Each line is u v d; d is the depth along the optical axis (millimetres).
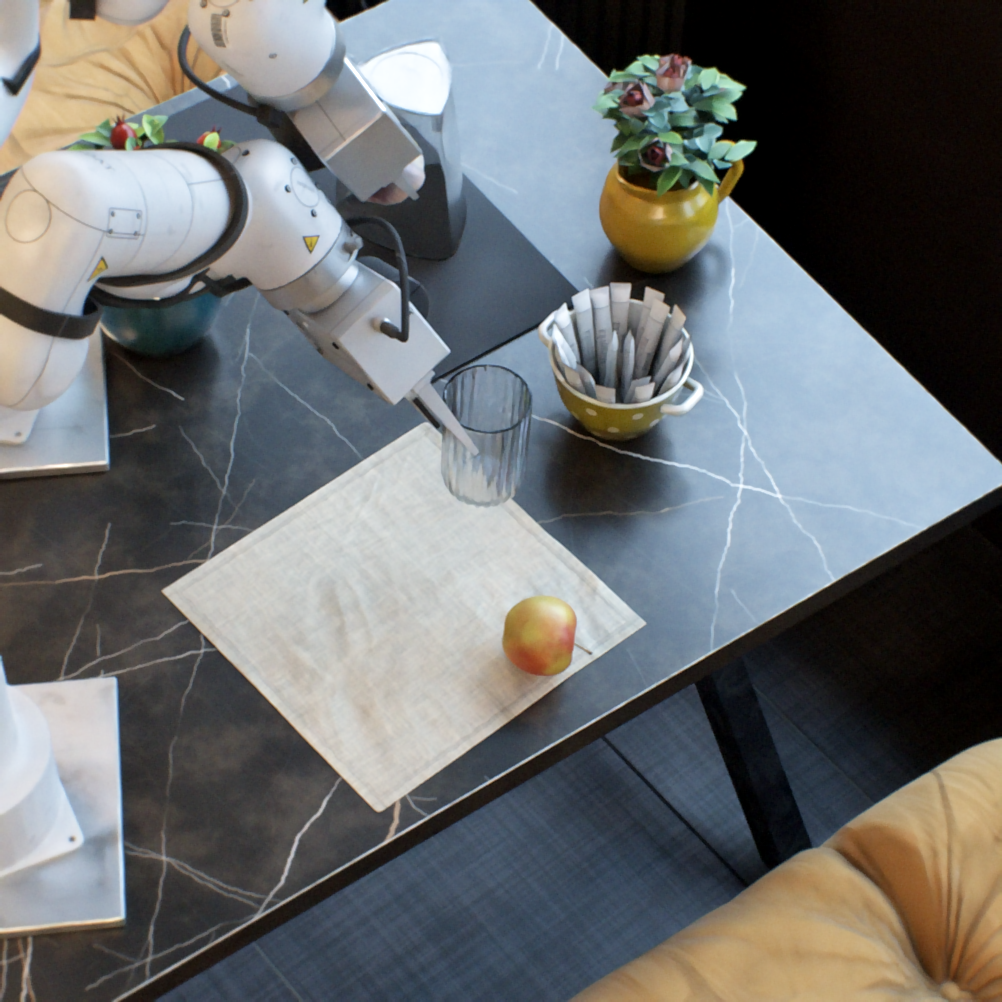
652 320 2217
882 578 3084
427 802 2030
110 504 2193
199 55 2901
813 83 2864
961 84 2667
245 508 2194
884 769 2929
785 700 2981
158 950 1951
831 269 3013
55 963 1944
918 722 2967
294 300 1916
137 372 2278
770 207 3049
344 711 2076
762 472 2227
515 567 2162
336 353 1954
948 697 2987
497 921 2808
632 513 2198
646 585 2155
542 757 2065
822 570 2167
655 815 2889
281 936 2793
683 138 2263
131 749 2053
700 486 2216
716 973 2230
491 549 2172
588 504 2203
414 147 1942
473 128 2461
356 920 2806
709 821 2885
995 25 2582
